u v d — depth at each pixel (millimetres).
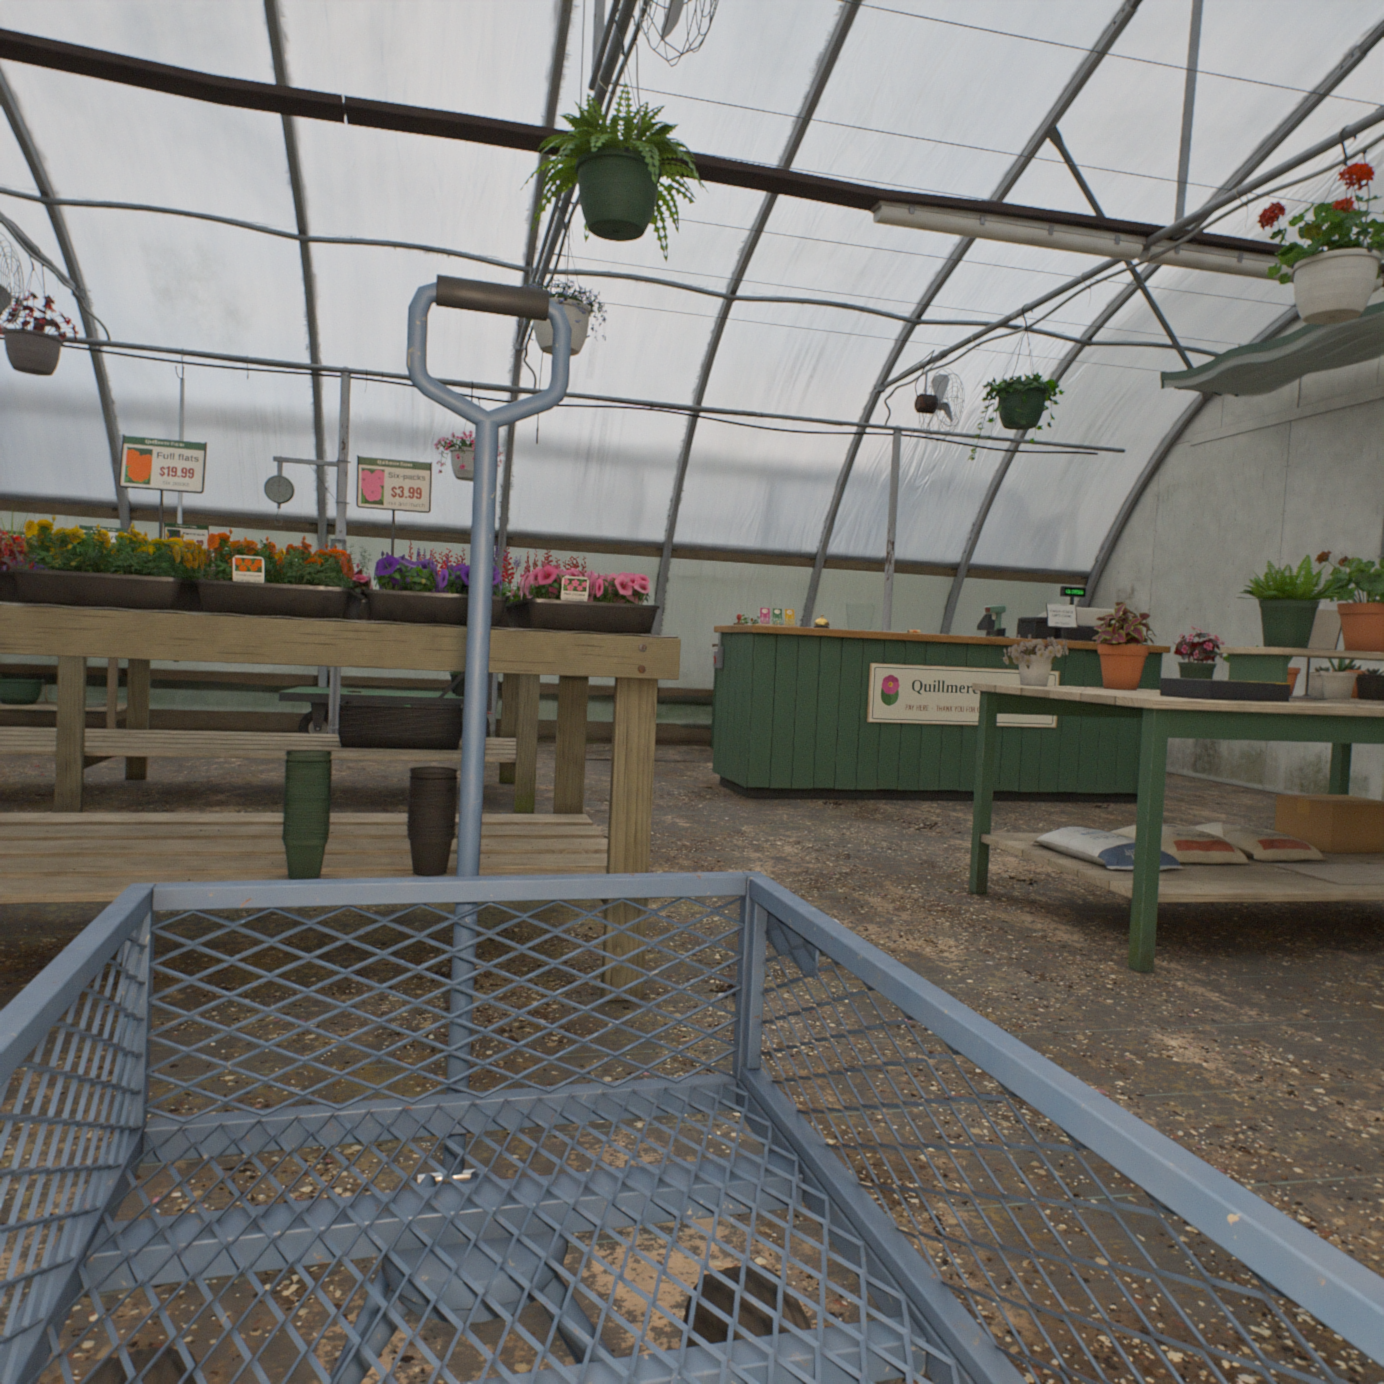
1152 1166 481
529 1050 967
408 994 2267
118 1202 772
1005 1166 1630
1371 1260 1436
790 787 5434
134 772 5122
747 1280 891
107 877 2182
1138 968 2691
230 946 2553
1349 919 3404
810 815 4969
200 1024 2054
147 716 5130
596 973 979
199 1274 690
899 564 8310
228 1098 896
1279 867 3140
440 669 2112
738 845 4136
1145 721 2694
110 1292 1238
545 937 965
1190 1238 1459
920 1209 1492
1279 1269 414
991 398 5376
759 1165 870
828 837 4405
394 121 3782
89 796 4599
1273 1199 1580
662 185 3212
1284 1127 1829
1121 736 5897
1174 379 6854
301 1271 697
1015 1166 606
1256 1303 1324
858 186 4146
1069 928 3096
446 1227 780
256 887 891
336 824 2918
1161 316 6643
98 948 711
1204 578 7520
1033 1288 1323
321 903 906
